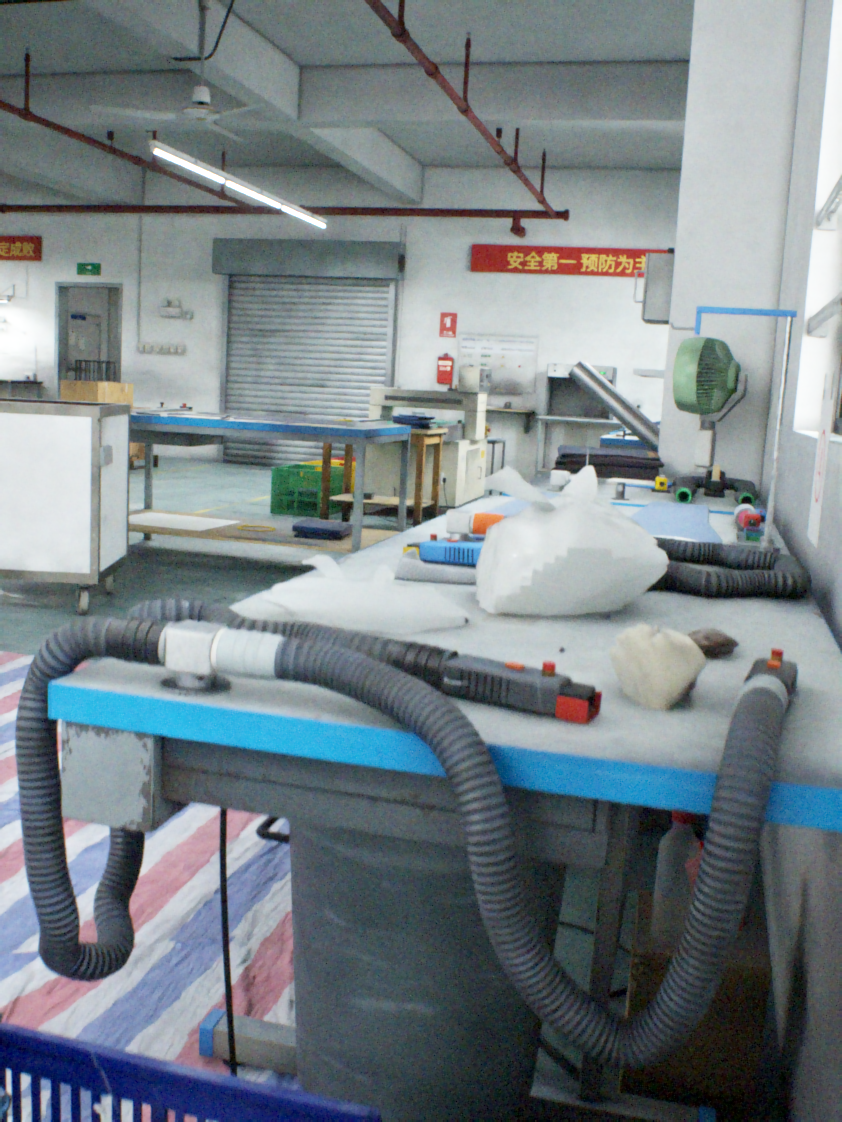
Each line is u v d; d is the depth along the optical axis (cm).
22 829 107.9
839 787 86.6
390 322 1245.9
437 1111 118.7
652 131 999.4
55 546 459.3
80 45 823.1
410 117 838.2
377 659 108.5
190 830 255.9
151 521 629.4
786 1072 167.7
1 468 453.2
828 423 202.4
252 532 608.3
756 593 170.1
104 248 1334.4
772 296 408.3
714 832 83.6
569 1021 89.8
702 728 100.5
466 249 1223.6
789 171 400.6
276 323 1288.6
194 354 1323.8
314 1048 123.3
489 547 154.4
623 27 718.5
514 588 144.5
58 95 909.3
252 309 1293.4
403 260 1228.7
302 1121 91.8
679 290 416.5
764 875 242.1
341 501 781.9
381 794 98.2
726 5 397.8
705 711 106.1
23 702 107.2
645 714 104.0
